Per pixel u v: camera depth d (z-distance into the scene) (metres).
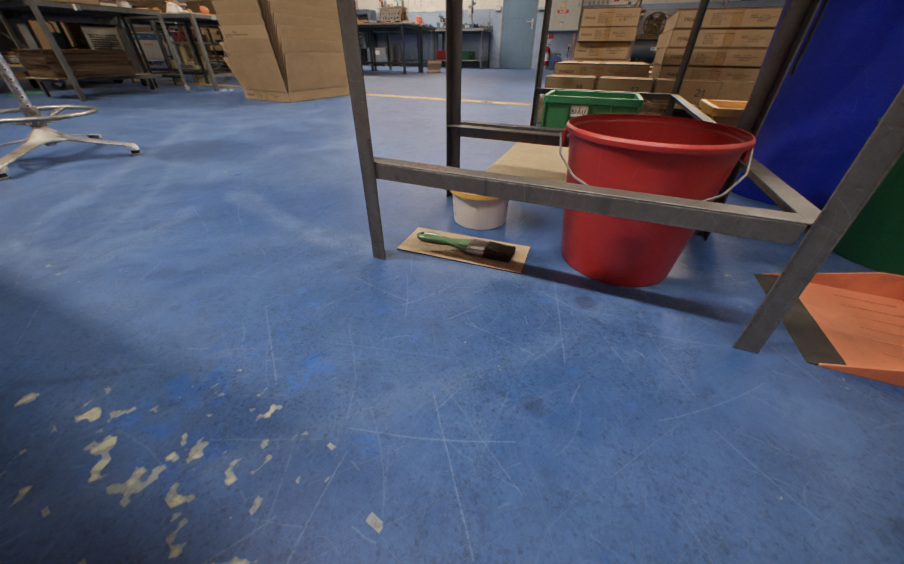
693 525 0.302
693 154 0.446
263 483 0.328
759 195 0.970
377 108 2.491
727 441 0.369
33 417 0.384
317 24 2.708
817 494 0.325
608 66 1.987
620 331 0.513
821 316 0.541
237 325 0.516
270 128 1.816
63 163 1.229
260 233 0.776
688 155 0.454
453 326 0.519
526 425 0.382
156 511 0.308
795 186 0.906
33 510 0.307
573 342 0.493
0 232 0.767
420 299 0.575
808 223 0.383
